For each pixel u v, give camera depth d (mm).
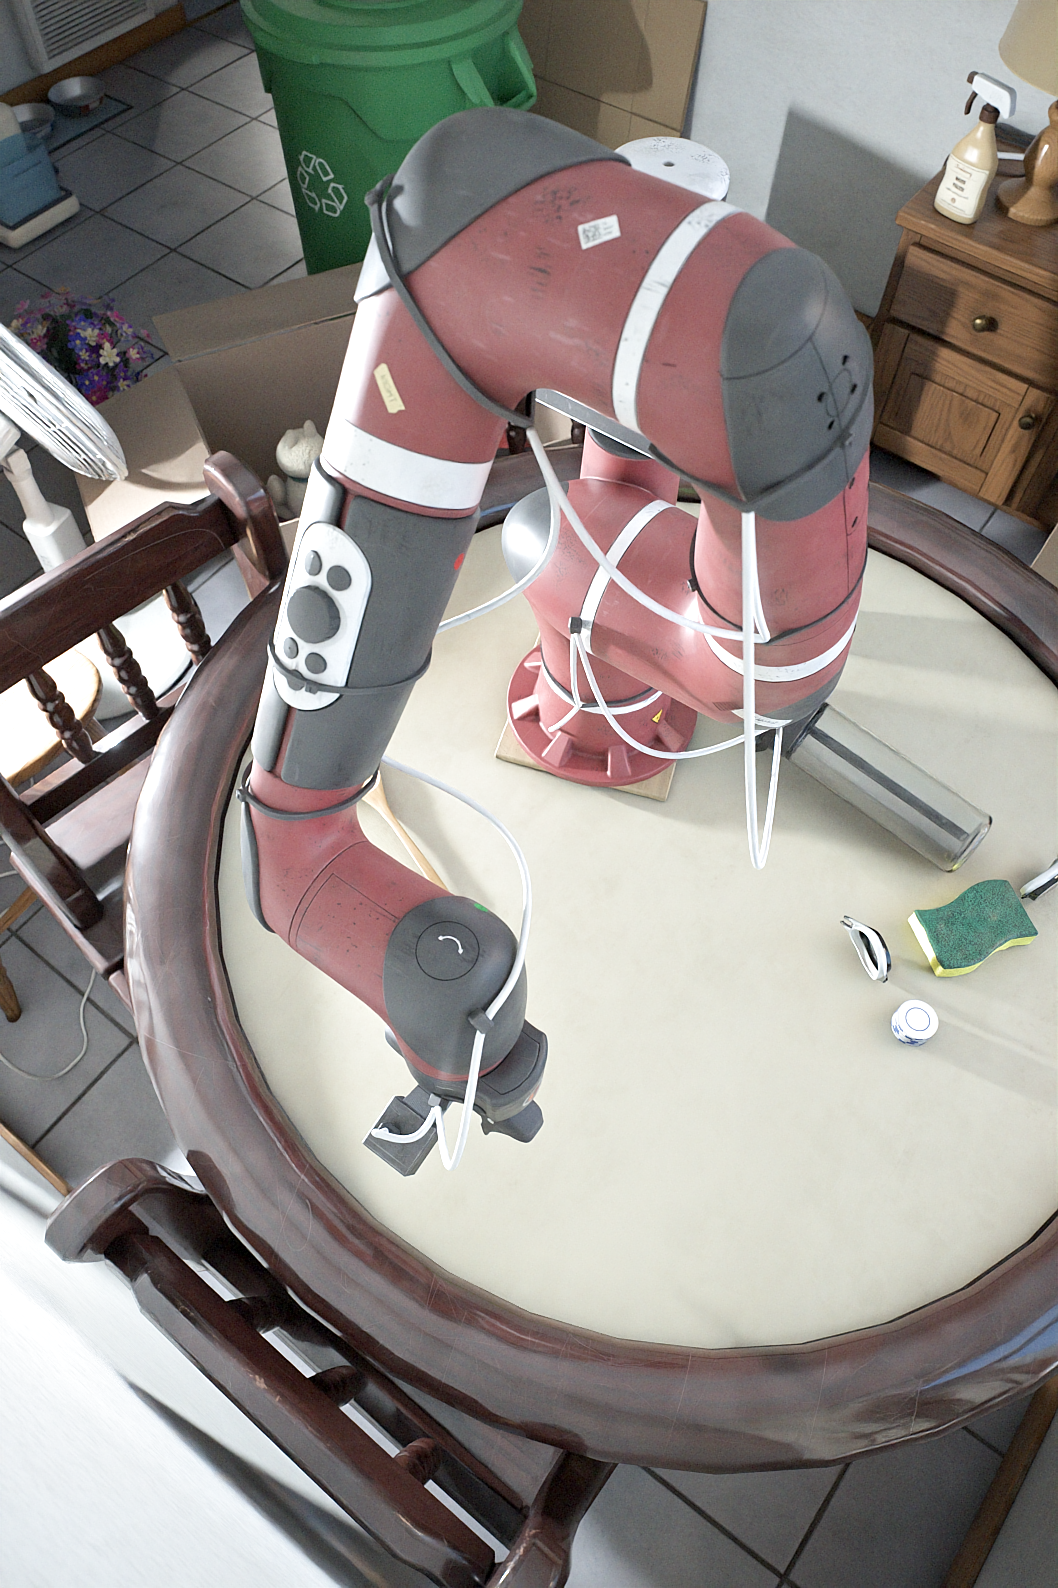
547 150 471
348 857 689
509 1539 862
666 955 1085
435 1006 641
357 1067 1025
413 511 563
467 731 1219
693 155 708
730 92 2477
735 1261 940
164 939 1049
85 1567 449
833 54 2276
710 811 1169
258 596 1279
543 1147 989
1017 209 1975
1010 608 1283
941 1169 981
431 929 654
